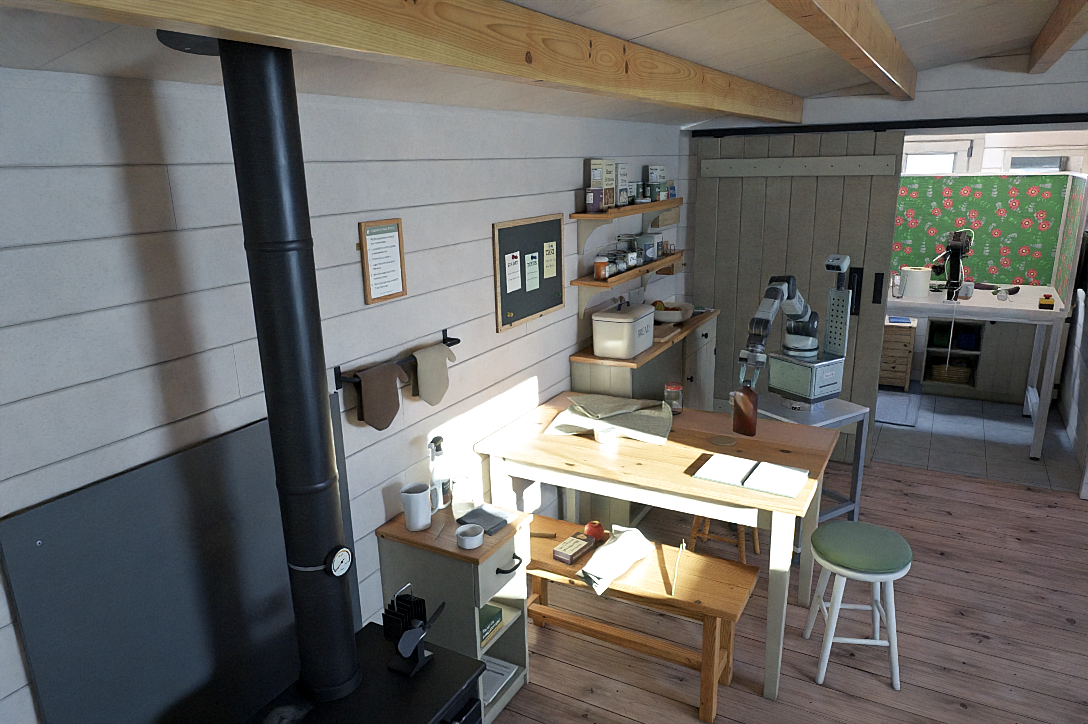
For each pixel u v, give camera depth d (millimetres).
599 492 2621
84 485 1515
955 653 2698
